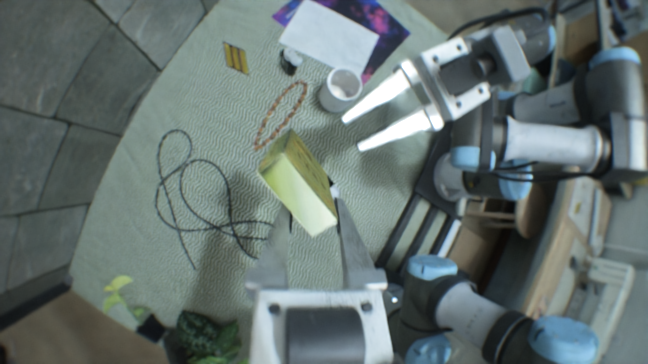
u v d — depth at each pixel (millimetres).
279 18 503
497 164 405
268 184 149
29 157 205
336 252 538
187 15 401
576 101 245
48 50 171
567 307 802
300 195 154
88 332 919
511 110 370
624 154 174
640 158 162
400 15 581
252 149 494
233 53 480
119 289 414
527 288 779
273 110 496
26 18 122
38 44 153
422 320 354
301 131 519
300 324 85
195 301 460
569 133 221
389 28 571
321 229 165
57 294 329
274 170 146
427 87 196
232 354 436
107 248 410
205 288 467
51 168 256
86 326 919
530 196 1080
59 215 307
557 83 1079
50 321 842
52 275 319
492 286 1445
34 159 216
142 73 381
